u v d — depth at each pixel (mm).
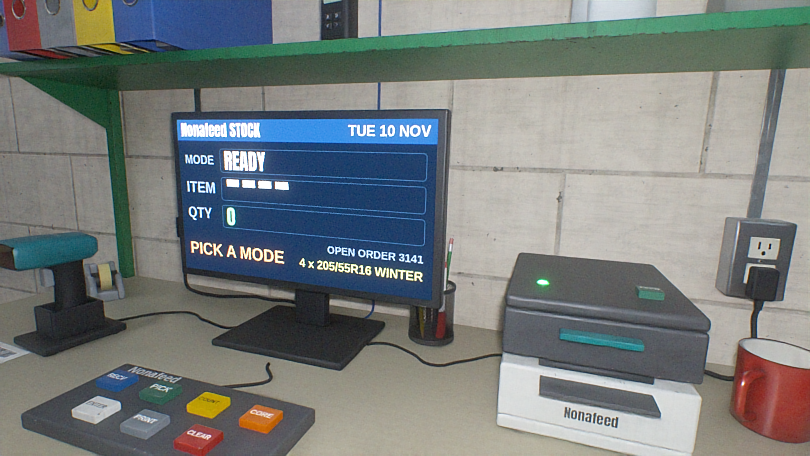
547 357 455
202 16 654
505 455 440
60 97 858
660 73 635
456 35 502
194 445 396
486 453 443
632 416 432
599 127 673
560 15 666
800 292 621
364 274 641
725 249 626
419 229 602
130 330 723
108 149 971
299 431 444
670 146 646
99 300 692
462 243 775
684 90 629
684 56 524
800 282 620
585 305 435
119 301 860
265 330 709
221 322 767
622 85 654
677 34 437
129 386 508
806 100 585
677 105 635
